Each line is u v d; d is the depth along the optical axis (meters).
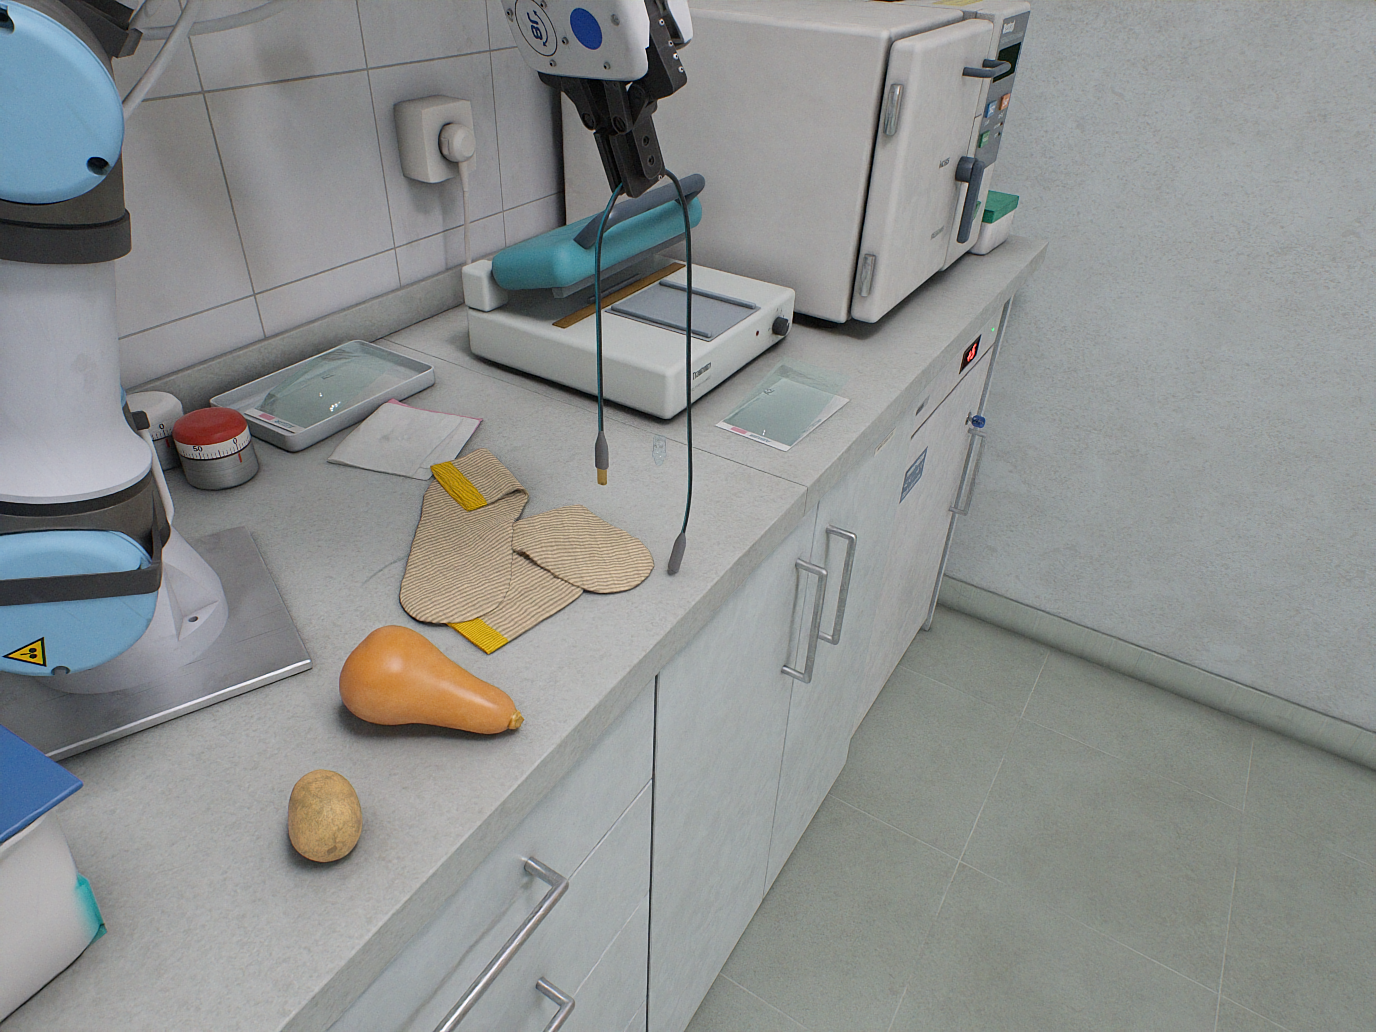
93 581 0.480
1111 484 1.827
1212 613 1.841
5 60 0.367
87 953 0.500
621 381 0.997
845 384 1.101
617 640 0.713
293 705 0.647
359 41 1.013
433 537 0.808
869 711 1.880
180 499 0.851
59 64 0.375
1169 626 1.902
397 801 0.584
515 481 0.870
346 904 0.526
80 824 0.565
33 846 0.445
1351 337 1.509
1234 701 1.895
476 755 0.616
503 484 0.866
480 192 1.238
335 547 0.799
